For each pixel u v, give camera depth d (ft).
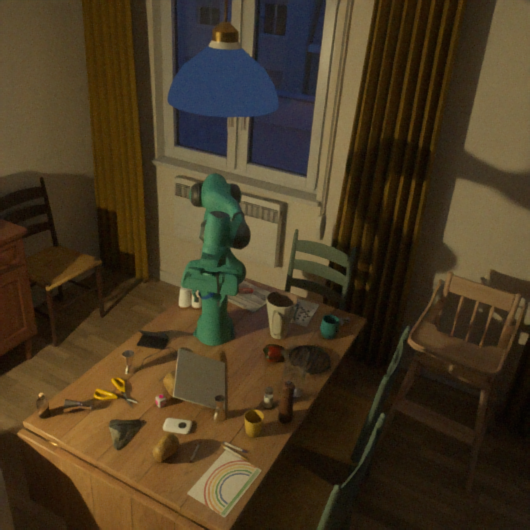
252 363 7.579
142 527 5.903
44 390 10.318
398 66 8.576
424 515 8.521
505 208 9.272
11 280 9.810
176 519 5.579
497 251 9.626
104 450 6.139
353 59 9.467
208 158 11.972
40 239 12.218
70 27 11.355
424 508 8.628
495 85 8.605
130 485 5.873
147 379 7.170
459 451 9.677
